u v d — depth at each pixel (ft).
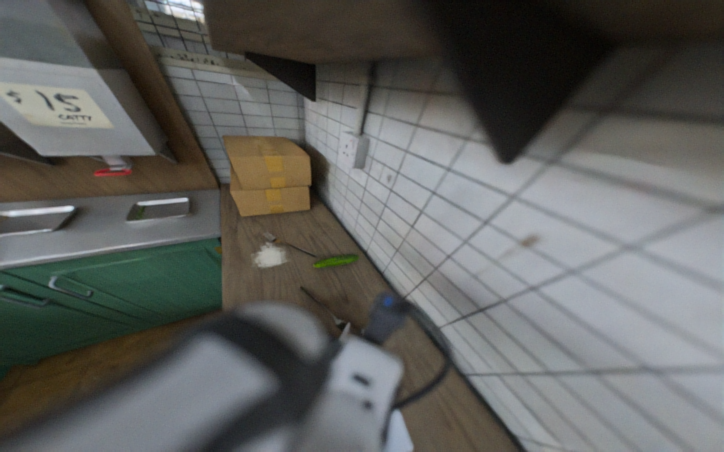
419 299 1.386
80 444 0.182
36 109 1.240
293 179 2.052
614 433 0.634
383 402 0.579
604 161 0.498
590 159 0.517
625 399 0.588
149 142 1.617
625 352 0.561
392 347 1.235
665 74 0.399
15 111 1.217
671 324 0.478
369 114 1.294
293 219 2.248
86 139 1.433
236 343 0.330
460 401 1.051
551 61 0.369
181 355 0.295
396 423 0.948
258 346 0.334
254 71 1.997
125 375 0.254
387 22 0.459
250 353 0.320
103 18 1.386
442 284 1.139
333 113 1.748
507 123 0.461
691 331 0.456
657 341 0.504
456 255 0.992
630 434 0.601
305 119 2.475
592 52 0.390
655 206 0.452
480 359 1.045
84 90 1.254
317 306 1.401
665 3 0.251
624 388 0.583
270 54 1.424
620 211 0.498
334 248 1.928
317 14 0.475
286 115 2.422
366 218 1.757
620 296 0.539
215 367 0.286
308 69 1.680
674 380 0.498
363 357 0.627
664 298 0.476
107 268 1.833
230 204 2.343
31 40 1.063
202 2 0.516
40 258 1.510
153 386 0.245
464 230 0.910
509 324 0.846
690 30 0.304
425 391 0.662
